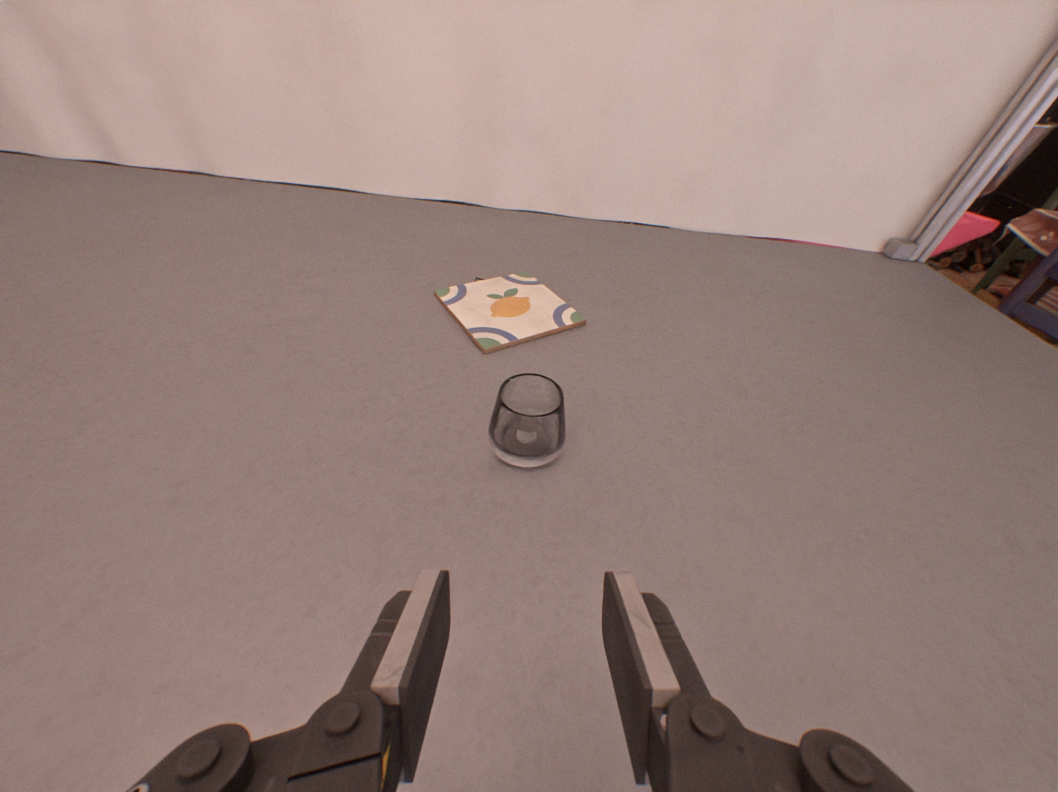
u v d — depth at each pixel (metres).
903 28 0.521
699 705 0.065
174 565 0.222
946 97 0.557
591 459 0.302
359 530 0.246
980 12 0.502
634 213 0.704
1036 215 1.207
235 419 0.304
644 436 0.325
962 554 0.267
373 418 0.316
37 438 0.277
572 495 0.277
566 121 0.619
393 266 0.512
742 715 0.192
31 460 0.264
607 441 0.317
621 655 0.087
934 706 0.201
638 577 0.238
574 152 0.644
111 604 0.206
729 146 0.618
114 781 0.160
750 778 0.056
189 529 0.238
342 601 0.216
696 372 0.395
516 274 0.506
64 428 0.285
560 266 0.552
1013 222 1.229
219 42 0.592
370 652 0.082
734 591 0.237
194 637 0.198
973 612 0.239
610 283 0.526
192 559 0.225
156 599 0.209
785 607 0.232
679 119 0.605
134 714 0.175
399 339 0.396
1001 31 0.508
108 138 0.697
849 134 0.602
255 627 0.203
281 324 0.399
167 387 0.323
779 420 0.352
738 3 0.516
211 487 0.260
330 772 0.056
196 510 0.247
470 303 0.444
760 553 0.256
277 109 0.647
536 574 0.235
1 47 0.619
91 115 0.676
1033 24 0.501
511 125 0.626
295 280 0.466
